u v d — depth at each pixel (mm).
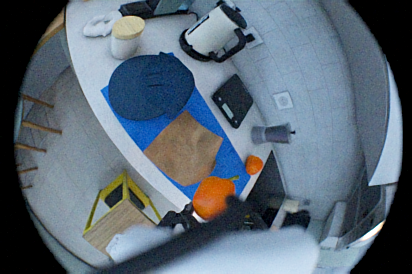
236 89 515
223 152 480
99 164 821
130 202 404
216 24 274
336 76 263
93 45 189
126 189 500
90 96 215
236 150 527
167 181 345
